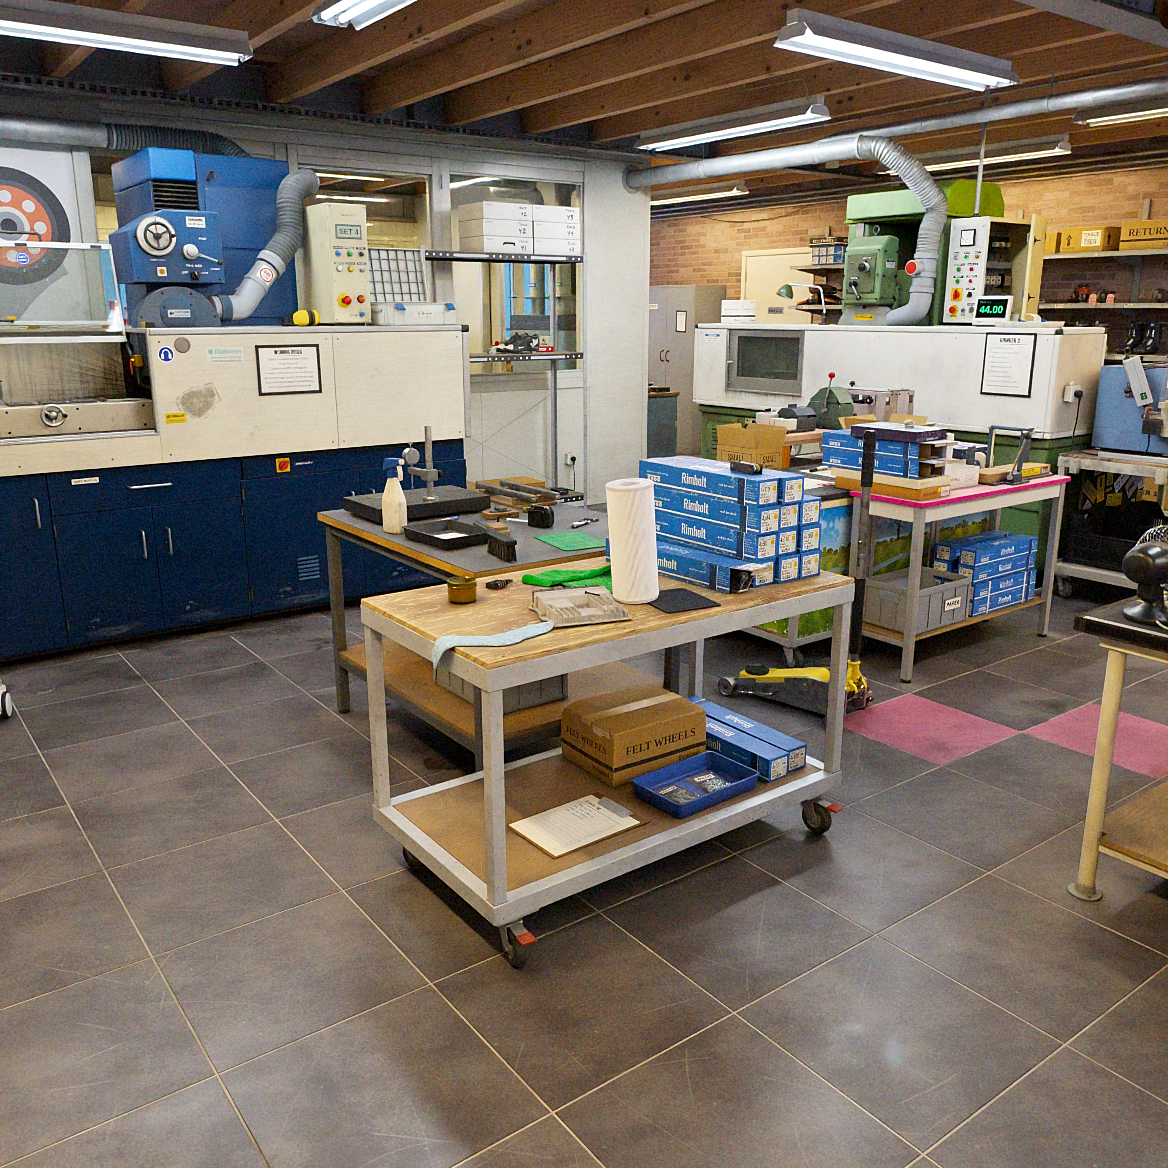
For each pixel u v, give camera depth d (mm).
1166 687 4302
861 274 6549
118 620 4752
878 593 4476
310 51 5535
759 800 2899
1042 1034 2241
